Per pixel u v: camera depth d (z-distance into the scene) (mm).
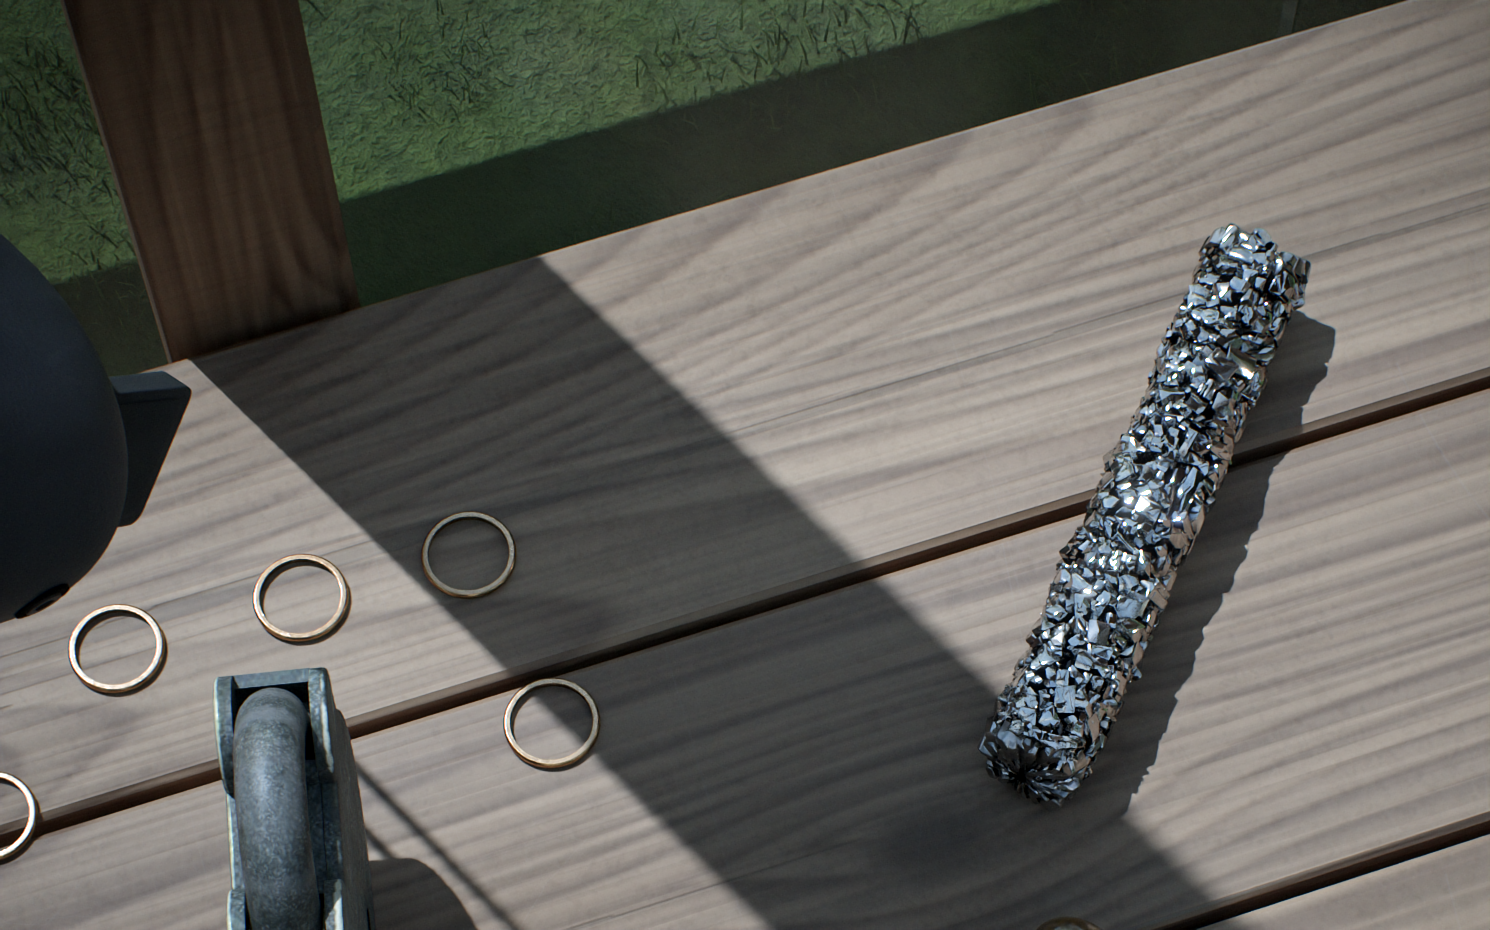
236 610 887
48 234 1843
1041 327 916
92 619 884
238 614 886
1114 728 878
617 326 915
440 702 882
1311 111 939
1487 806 872
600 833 867
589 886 862
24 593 467
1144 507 869
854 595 890
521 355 912
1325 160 934
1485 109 940
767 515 897
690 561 892
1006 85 1879
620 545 894
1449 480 902
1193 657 885
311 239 894
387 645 884
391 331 914
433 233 1846
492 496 898
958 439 905
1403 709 880
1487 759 876
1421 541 896
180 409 505
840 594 890
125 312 1828
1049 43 1889
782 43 1887
